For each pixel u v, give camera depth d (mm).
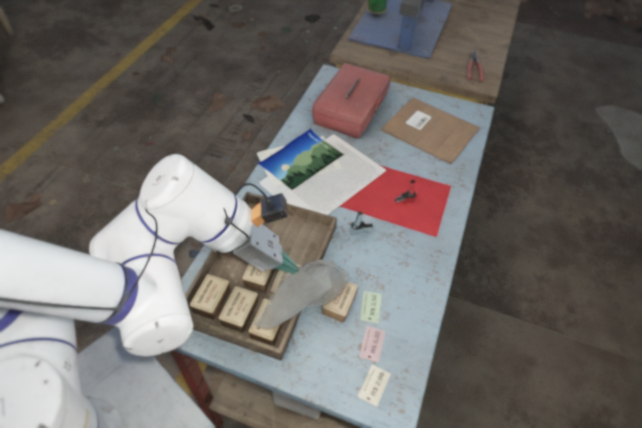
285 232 1218
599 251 2182
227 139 2572
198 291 1063
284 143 1435
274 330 1010
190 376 1247
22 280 551
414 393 982
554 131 2692
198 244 2141
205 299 1051
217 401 1466
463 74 1681
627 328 1945
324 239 1208
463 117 1535
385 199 1304
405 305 1108
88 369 1024
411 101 1571
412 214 1274
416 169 1383
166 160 765
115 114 2671
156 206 727
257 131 2619
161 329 683
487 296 2019
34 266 562
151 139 2554
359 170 1369
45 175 2371
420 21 1875
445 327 1924
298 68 2993
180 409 978
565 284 2067
